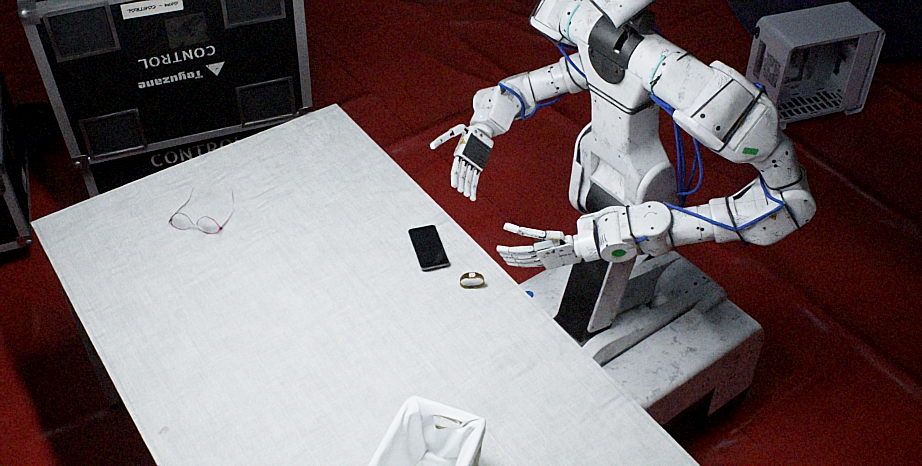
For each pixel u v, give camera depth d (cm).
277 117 308.7
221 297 221.3
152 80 280.7
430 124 386.9
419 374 205.1
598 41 197.5
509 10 449.2
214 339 212.3
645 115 206.8
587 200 231.8
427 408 182.0
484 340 211.6
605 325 248.5
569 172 365.0
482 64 417.1
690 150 374.1
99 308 219.0
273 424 196.0
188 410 198.5
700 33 434.6
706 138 185.6
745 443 277.4
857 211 348.4
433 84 406.7
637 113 204.2
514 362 207.2
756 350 266.7
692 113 185.9
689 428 281.5
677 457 189.5
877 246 335.3
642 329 253.5
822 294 319.1
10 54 428.2
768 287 321.7
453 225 238.0
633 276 269.0
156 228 238.0
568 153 373.1
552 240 212.7
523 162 369.4
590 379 203.7
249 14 275.9
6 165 304.0
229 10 272.5
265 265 228.6
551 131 383.1
